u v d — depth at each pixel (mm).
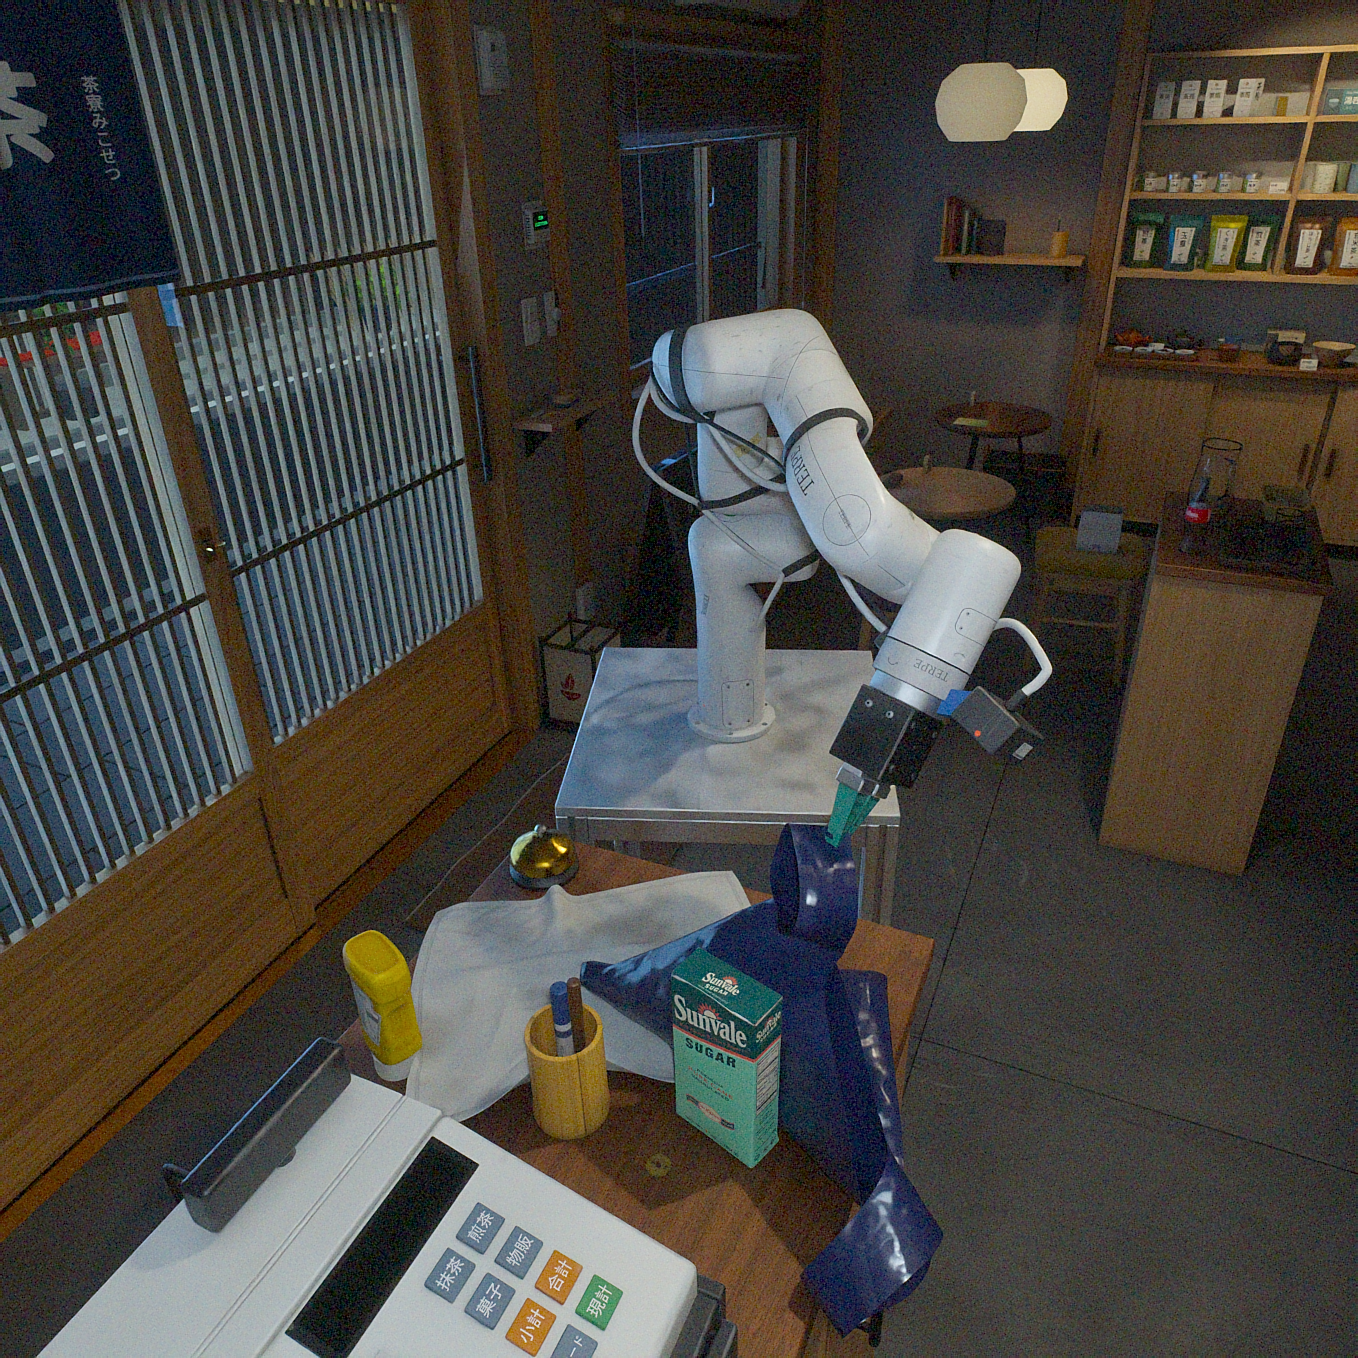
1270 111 4006
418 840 2804
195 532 1996
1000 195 4524
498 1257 667
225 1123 2032
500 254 2687
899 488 3581
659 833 1334
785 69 4128
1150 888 2562
